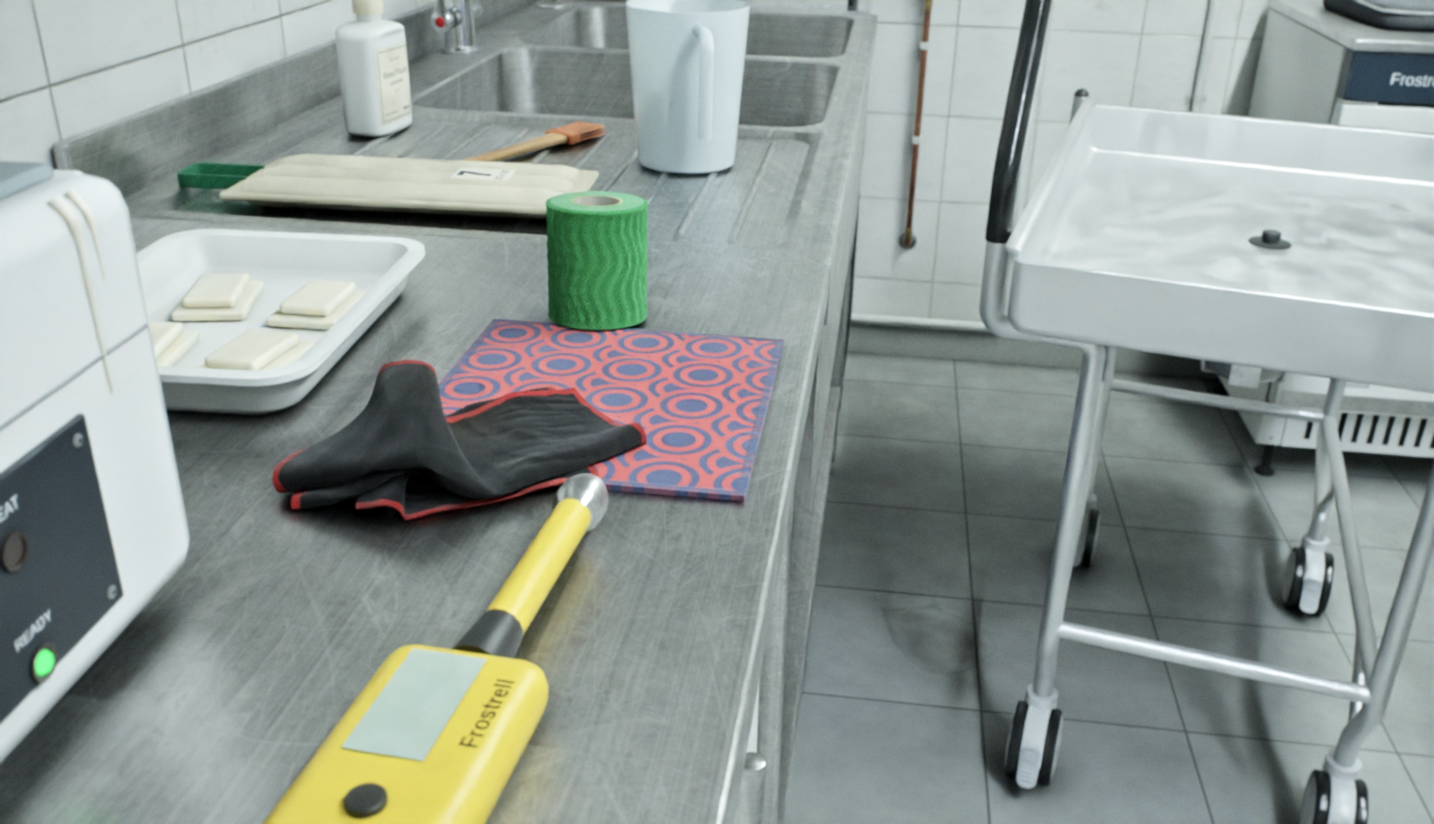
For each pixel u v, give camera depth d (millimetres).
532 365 727
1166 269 1601
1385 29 2246
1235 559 2289
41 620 410
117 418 450
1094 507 2242
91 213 426
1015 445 2689
